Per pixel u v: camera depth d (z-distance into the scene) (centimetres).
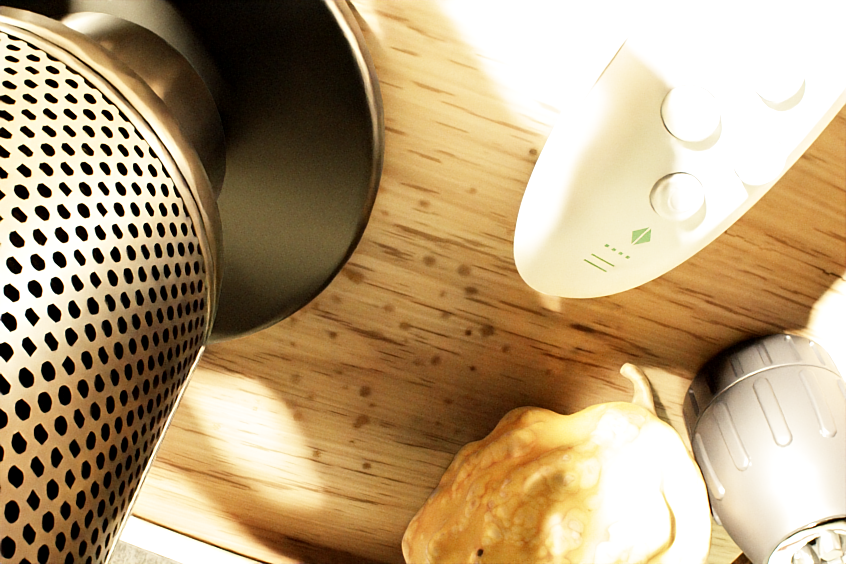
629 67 10.5
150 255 7.2
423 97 13.8
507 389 17.8
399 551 22.0
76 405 5.6
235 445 19.7
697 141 10.3
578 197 11.6
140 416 6.8
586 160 11.3
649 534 13.4
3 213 5.5
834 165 13.8
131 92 7.8
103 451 5.9
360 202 13.9
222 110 13.0
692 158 10.5
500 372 17.5
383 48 13.3
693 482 14.8
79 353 5.8
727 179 10.6
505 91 13.6
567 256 12.4
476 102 13.8
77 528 5.5
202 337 8.9
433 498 16.3
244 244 14.6
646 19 10.2
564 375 17.5
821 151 13.7
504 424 16.8
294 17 11.9
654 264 12.0
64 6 12.0
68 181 6.3
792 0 9.0
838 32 9.2
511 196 14.9
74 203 6.2
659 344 16.8
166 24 12.1
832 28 9.2
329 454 19.6
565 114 12.1
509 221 15.2
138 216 7.1
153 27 12.1
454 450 19.2
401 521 21.1
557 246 12.4
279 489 20.7
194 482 20.8
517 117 13.9
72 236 6.1
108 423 6.1
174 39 12.3
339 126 13.0
